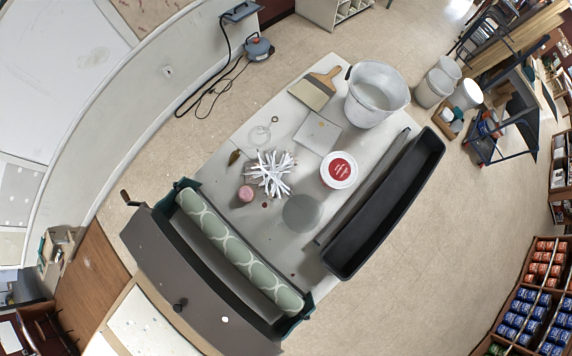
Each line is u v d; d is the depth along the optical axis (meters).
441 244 1.608
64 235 1.312
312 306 0.588
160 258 0.495
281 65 1.849
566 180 1.355
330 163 0.662
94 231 1.621
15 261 0.638
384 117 0.639
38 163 0.735
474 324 1.454
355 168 0.661
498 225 1.618
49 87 0.560
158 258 0.495
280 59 1.860
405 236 1.625
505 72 1.077
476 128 1.608
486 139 1.602
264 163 0.766
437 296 1.535
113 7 0.590
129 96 1.227
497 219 1.628
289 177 0.782
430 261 1.588
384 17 1.993
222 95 1.804
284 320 0.641
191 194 0.626
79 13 0.427
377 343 1.484
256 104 1.787
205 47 1.476
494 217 1.633
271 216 0.763
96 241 1.606
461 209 1.651
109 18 0.624
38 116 0.582
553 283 0.817
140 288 0.751
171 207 0.692
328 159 0.665
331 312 1.541
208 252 0.674
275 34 1.915
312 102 0.805
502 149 1.749
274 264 0.738
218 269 0.666
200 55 1.510
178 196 0.612
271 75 1.832
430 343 1.456
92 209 1.566
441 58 1.555
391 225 0.675
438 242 1.611
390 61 1.873
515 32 0.805
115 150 1.460
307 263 0.739
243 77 1.831
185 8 0.995
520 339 0.839
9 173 0.478
